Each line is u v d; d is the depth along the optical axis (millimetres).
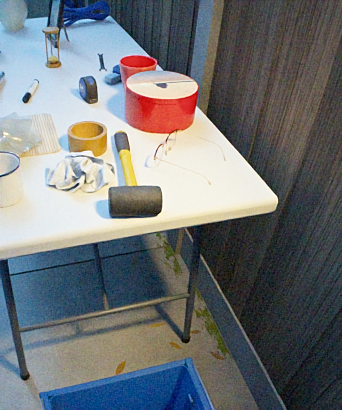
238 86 1074
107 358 1412
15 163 811
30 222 780
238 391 1332
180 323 1520
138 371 1051
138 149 968
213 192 858
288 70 859
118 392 1070
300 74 826
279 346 1124
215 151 972
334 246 837
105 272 1687
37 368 1378
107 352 1429
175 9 1341
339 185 788
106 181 831
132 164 923
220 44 1114
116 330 1493
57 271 1685
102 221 786
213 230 1416
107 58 1393
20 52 1436
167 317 1538
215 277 1468
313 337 959
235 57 1056
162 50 1529
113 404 1108
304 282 963
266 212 870
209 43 1121
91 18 1714
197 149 976
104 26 1674
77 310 1551
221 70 1142
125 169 856
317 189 855
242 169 922
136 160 935
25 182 869
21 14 1584
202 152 967
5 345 1436
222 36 1094
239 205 836
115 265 1716
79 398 1038
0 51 1433
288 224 985
